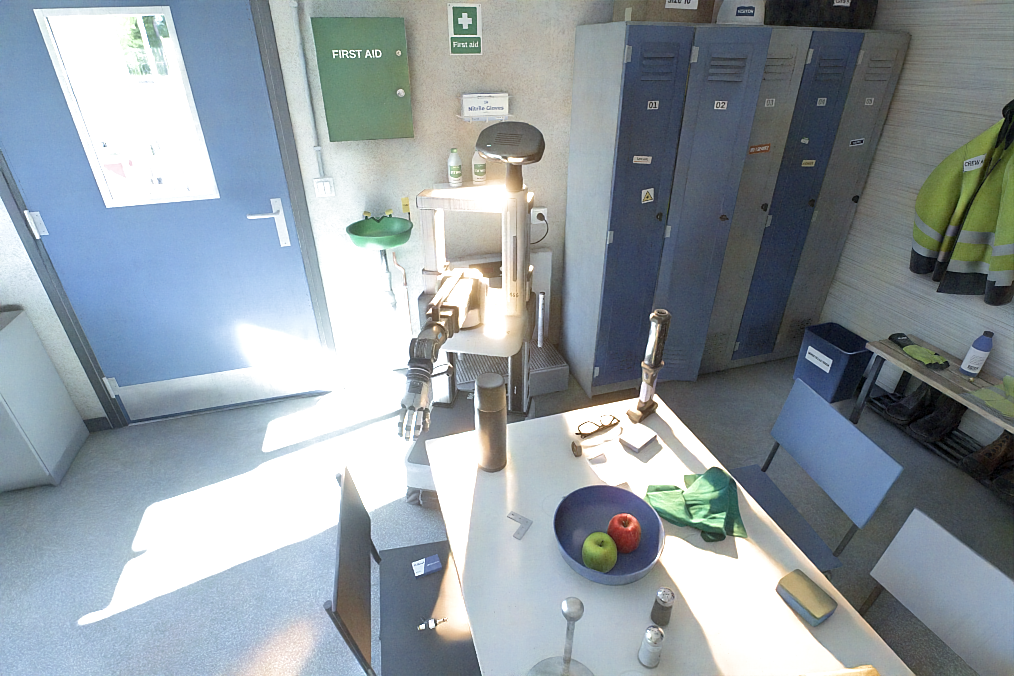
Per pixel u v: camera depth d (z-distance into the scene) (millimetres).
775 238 2618
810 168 2468
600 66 2143
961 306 2301
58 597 1767
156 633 1664
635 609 1000
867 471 1310
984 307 2209
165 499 2174
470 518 1199
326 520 2085
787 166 2420
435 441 1434
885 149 2532
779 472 2312
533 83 2386
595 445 1418
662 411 1549
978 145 1982
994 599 973
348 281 2588
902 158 2458
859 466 1334
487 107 2313
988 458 2068
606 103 2143
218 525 2057
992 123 2070
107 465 2350
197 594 1791
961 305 2300
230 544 1978
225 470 2329
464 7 2148
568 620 712
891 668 891
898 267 2563
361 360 2829
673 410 2715
